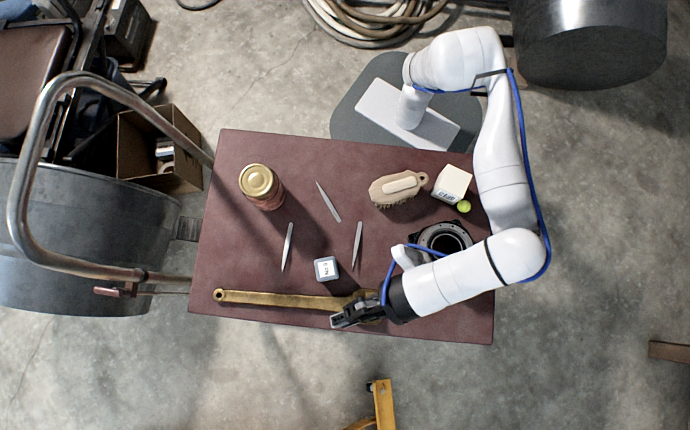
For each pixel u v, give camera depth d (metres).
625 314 1.417
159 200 1.098
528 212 0.512
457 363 1.372
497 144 0.501
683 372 1.365
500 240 0.474
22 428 1.265
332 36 1.633
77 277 0.900
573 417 1.331
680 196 1.529
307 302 0.788
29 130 0.428
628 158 1.561
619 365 1.374
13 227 0.410
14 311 1.369
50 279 0.860
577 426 1.323
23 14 1.218
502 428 1.322
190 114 1.562
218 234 0.827
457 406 1.339
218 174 0.857
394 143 1.233
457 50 0.522
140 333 1.370
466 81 0.547
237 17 1.669
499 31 1.680
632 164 1.555
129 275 0.624
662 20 1.096
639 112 1.612
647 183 1.538
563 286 1.438
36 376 1.318
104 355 1.348
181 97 1.579
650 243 1.481
